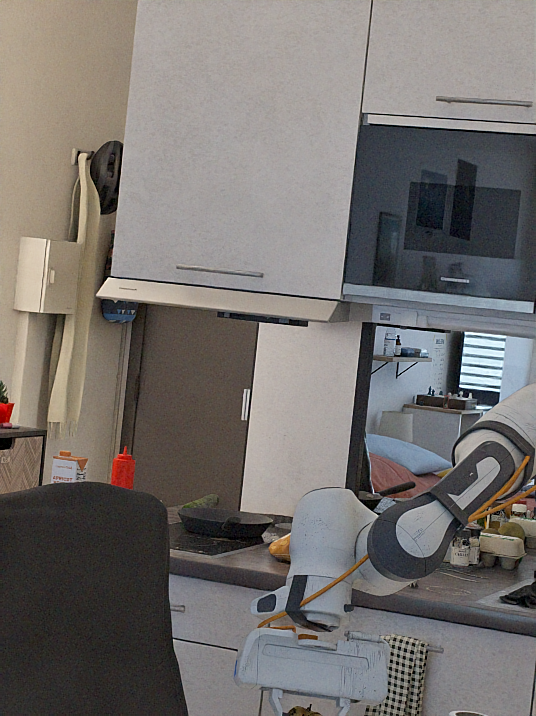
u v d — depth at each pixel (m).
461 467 2.459
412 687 3.876
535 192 4.073
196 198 4.391
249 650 2.375
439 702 3.906
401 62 4.198
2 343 6.379
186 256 4.400
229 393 7.037
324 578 2.410
